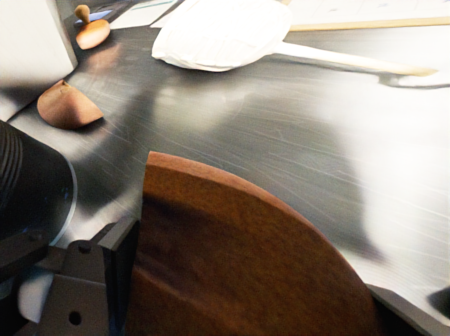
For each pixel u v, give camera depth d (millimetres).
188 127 123
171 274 53
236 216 55
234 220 55
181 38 127
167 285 51
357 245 63
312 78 114
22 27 176
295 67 125
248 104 118
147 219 67
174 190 68
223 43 112
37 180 85
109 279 50
